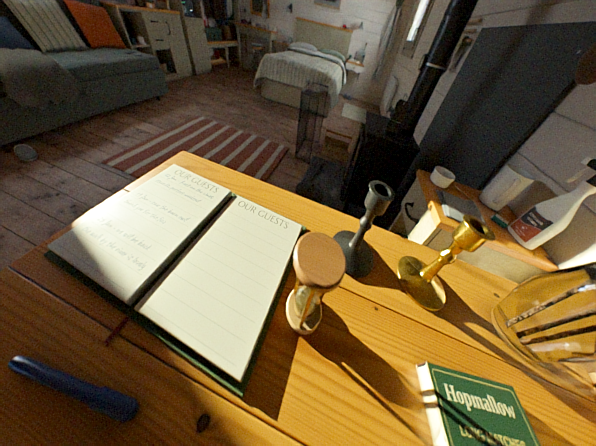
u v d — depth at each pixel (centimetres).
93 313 19.3
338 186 176.2
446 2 177.2
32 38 168.0
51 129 164.3
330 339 21.5
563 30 61.9
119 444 14.2
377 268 29.2
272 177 169.2
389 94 303.8
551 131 61.1
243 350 18.6
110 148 159.2
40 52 151.8
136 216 26.5
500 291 30.3
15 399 14.7
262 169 173.8
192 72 340.4
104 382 16.2
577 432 19.3
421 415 18.3
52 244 21.9
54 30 169.9
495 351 23.7
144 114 210.3
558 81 60.1
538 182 61.7
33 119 143.9
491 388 19.0
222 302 21.2
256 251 26.4
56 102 150.0
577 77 50.2
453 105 119.7
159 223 26.3
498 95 84.5
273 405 17.1
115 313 19.7
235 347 18.7
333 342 21.3
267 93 307.6
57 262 21.7
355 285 26.6
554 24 65.5
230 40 414.6
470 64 111.6
